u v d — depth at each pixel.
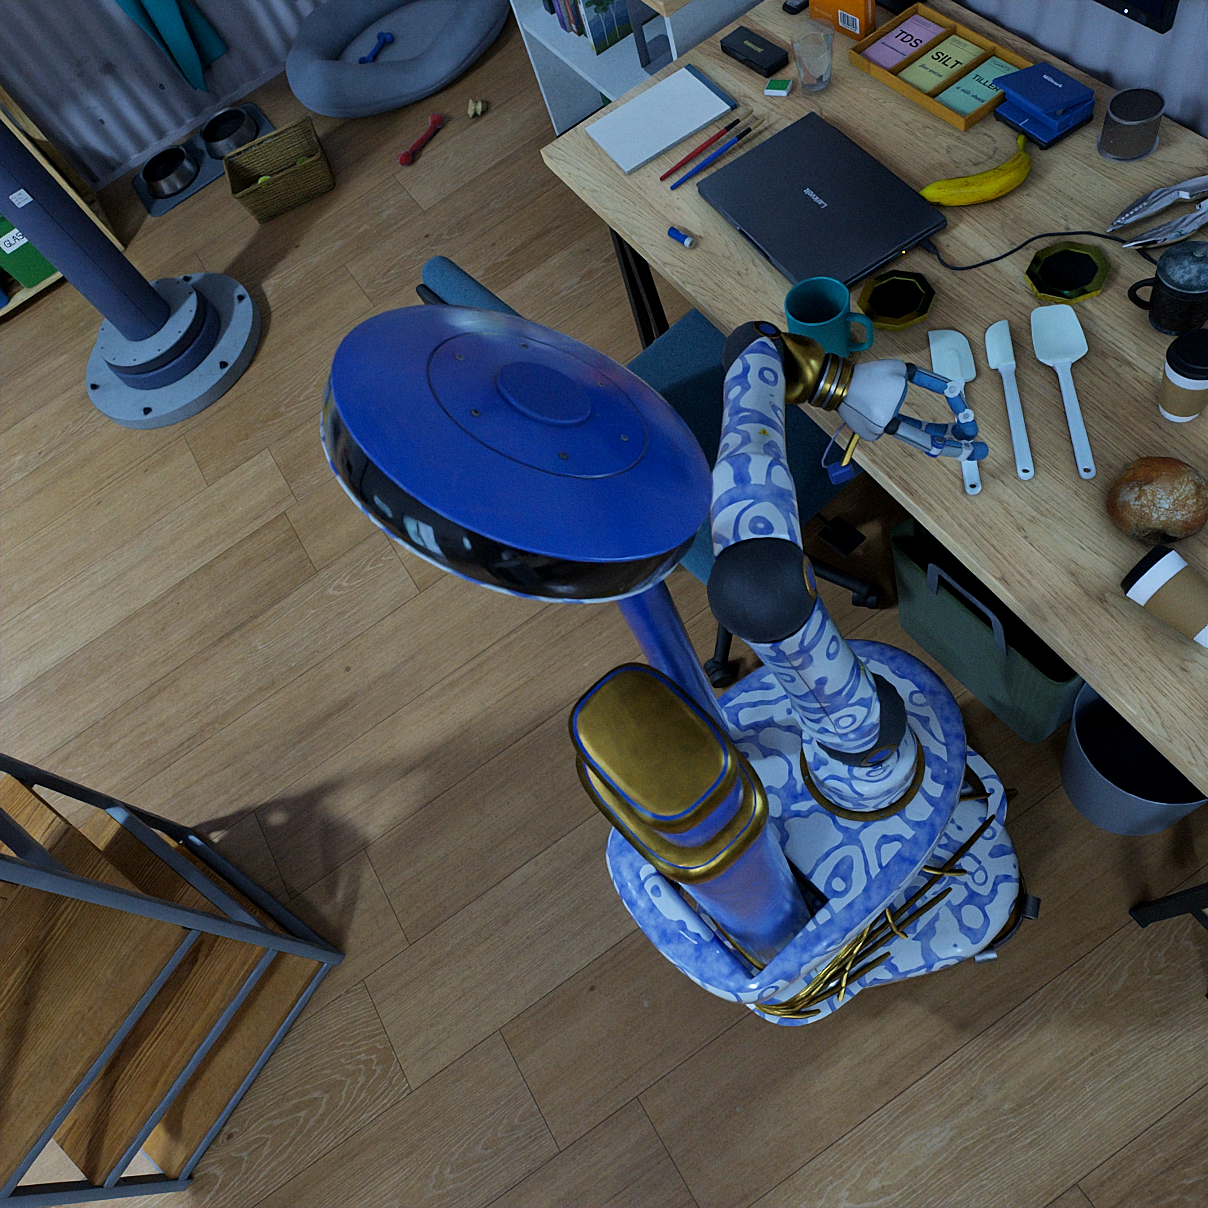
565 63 2.495
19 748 2.326
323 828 2.024
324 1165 1.726
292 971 1.833
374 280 2.758
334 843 2.002
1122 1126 1.460
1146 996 1.526
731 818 0.820
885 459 1.220
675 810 0.742
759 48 1.605
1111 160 1.339
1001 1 1.519
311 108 3.112
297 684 2.204
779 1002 1.279
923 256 1.349
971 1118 1.513
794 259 1.376
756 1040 1.639
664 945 1.254
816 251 1.373
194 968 1.678
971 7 1.574
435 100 3.070
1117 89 1.423
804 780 1.287
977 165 1.398
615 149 1.601
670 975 1.720
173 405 2.666
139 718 2.275
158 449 2.673
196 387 2.675
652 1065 1.662
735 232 1.460
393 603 2.237
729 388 0.997
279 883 1.994
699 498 0.693
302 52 3.078
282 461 2.531
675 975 1.718
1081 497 1.131
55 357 2.976
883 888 1.214
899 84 1.490
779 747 1.320
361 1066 1.786
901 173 1.428
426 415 0.618
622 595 0.654
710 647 1.984
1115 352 1.205
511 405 0.651
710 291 1.420
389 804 2.010
